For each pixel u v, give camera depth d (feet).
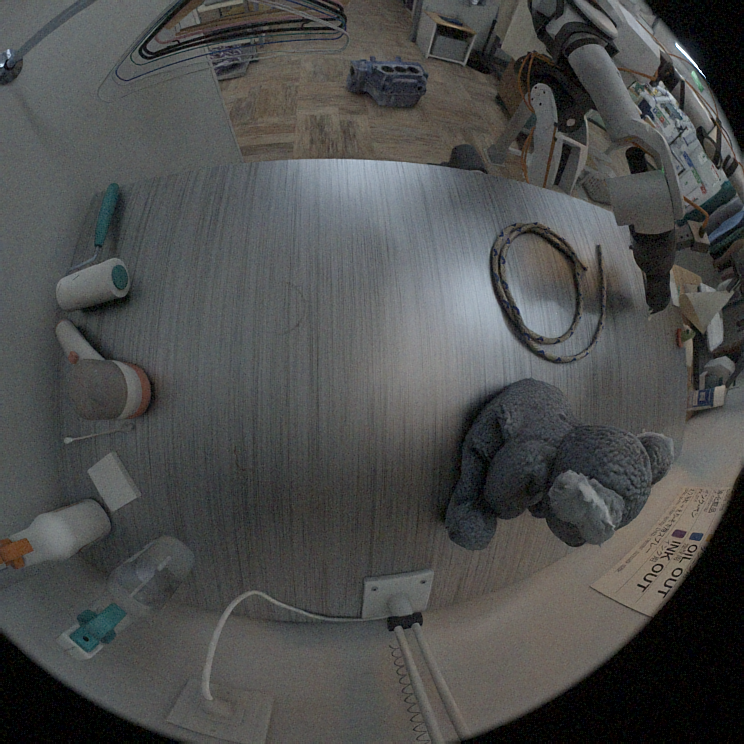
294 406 0.860
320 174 1.070
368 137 4.643
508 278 0.955
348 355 0.897
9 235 0.630
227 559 0.717
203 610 0.642
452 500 0.744
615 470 0.280
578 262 0.930
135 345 0.910
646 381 0.807
